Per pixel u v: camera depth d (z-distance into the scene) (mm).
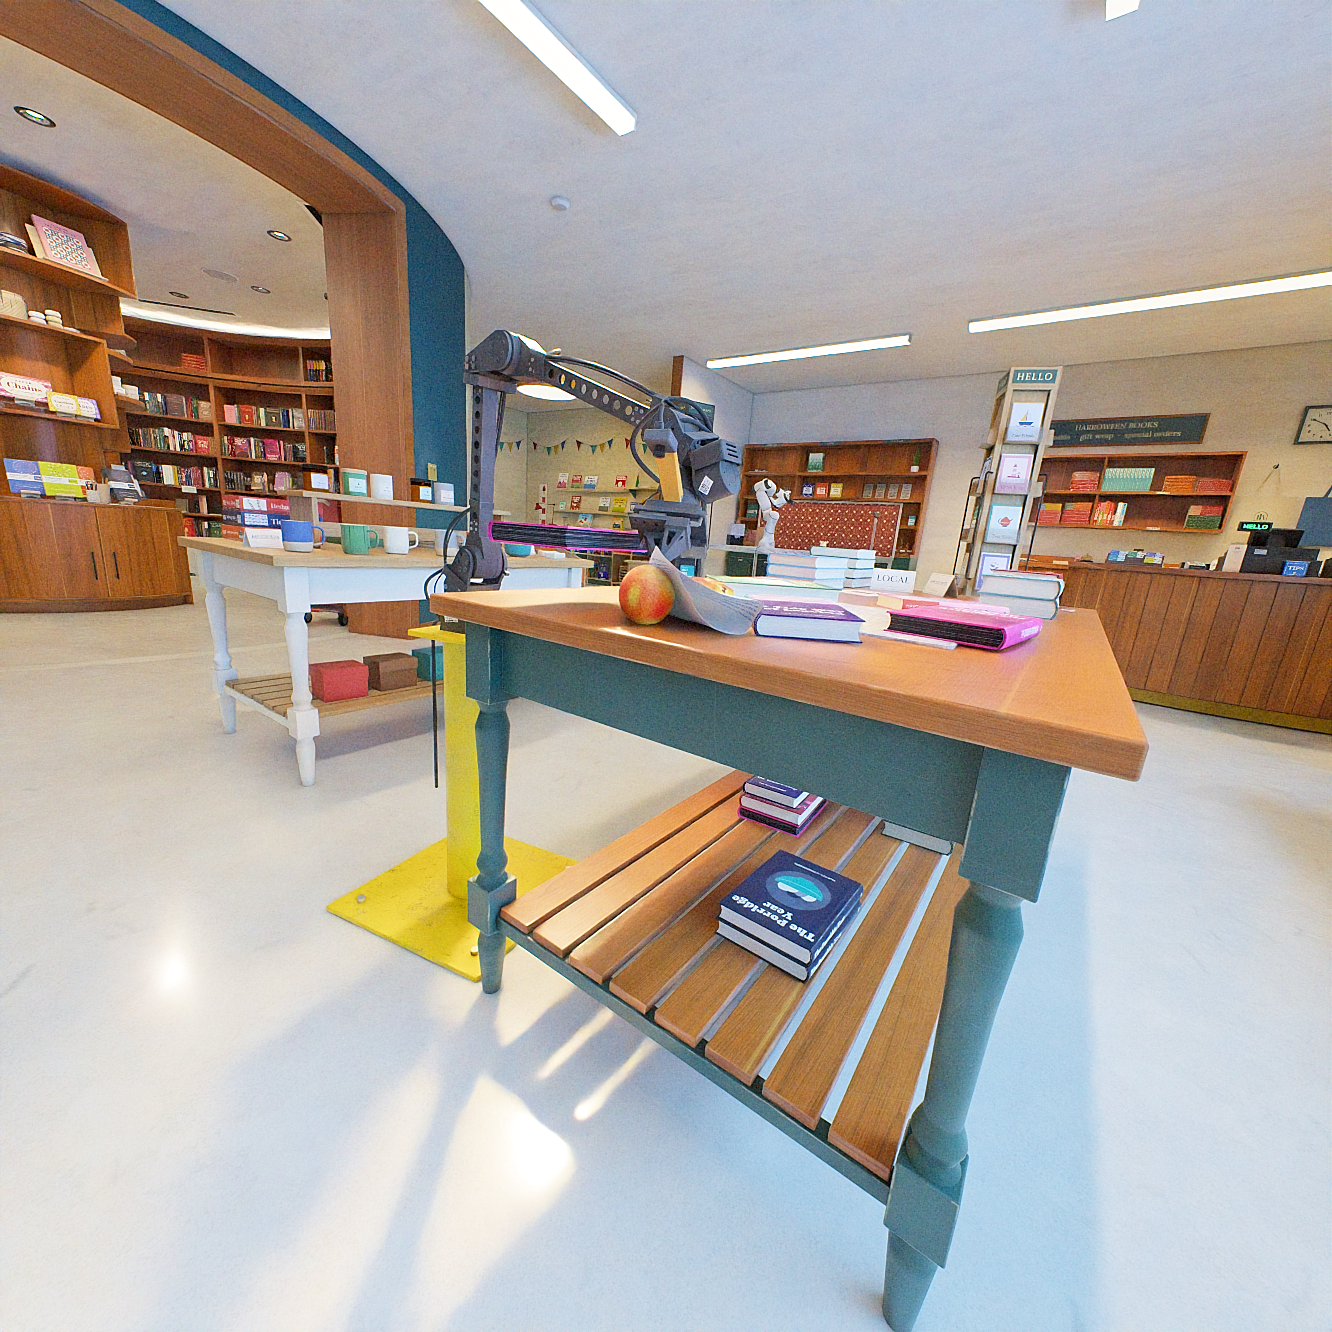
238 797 1727
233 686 2092
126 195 3932
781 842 1319
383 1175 774
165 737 2116
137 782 1772
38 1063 893
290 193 3714
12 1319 623
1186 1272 743
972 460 6308
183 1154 784
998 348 5401
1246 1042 1115
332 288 3645
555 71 2456
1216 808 2227
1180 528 5225
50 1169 758
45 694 2461
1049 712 466
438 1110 863
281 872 1390
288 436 7082
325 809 1695
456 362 4429
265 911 1254
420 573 2004
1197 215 3223
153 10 2378
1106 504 5527
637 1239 726
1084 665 704
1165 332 4790
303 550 1744
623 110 2691
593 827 1709
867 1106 711
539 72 2559
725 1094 921
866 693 515
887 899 1135
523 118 2851
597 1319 652
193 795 1719
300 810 1679
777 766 650
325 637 3958
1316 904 1616
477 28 2363
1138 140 2698
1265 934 1459
